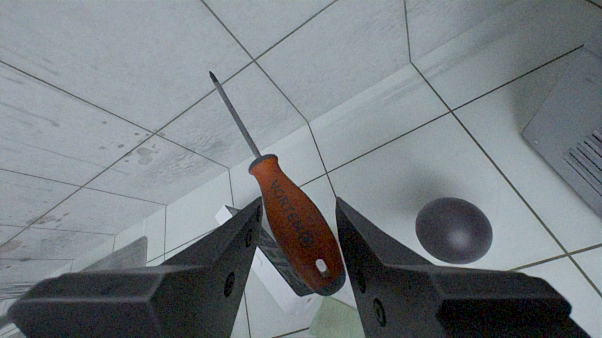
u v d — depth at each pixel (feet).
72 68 0.834
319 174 1.264
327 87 1.240
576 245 0.739
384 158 1.127
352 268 0.324
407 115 1.148
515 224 0.824
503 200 0.862
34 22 0.702
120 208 1.676
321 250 0.340
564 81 0.597
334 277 0.336
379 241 0.272
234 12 0.824
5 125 0.941
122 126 1.097
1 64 0.767
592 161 0.632
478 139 0.969
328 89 1.254
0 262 1.860
